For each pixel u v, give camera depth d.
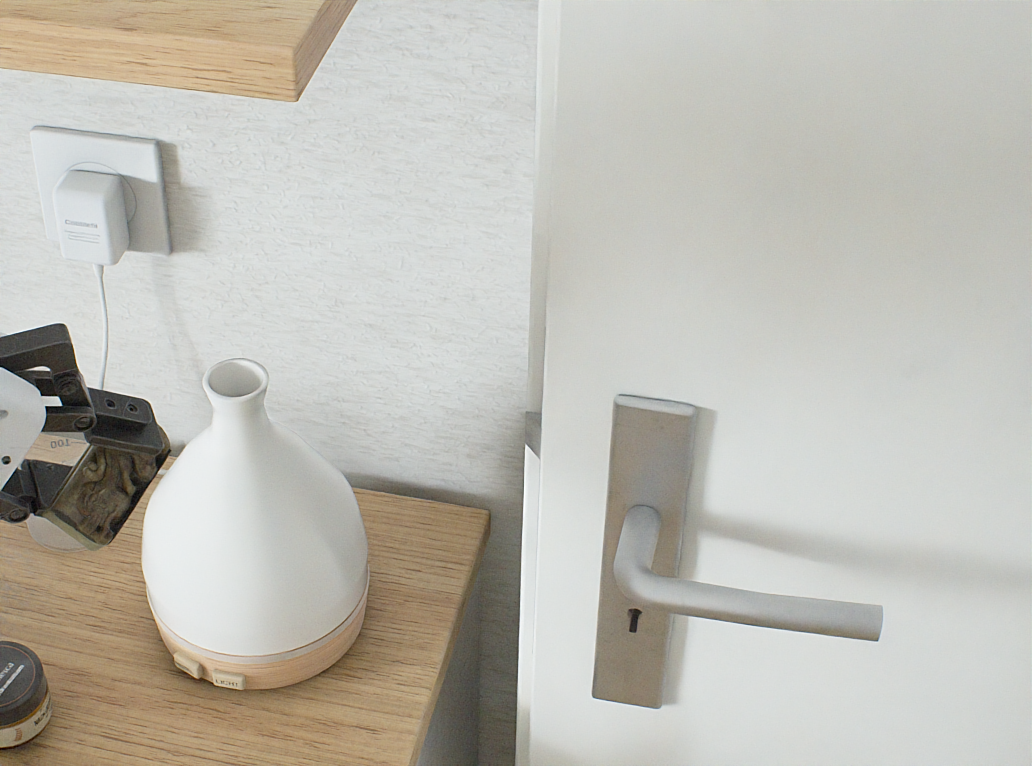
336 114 1.048
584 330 0.864
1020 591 0.911
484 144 1.039
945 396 0.842
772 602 0.868
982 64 0.729
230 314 1.164
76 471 0.848
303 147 1.068
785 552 0.928
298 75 0.795
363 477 1.233
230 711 1.064
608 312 0.854
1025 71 0.727
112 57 0.806
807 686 0.990
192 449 1.028
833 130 0.765
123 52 0.803
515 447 1.185
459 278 1.105
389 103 1.035
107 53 0.805
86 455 0.854
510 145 1.036
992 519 0.884
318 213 1.097
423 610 1.128
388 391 1.177
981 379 0.831
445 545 1.170
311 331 1.159
